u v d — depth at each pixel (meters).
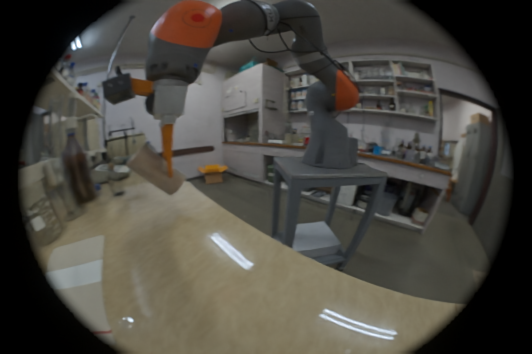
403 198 1.245
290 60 2.054
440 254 0.550
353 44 1.202
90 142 0.584
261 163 2.330
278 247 0.159
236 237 0.177
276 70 1.943
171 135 0.174
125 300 0.052
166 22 0.073
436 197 0.813
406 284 0.472
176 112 0.169
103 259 0.086
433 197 0.883
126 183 0.367
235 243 0.165
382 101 1.380
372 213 0.555
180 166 2.505
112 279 0.067
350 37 1.079
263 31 0.202
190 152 2.561
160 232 0.168
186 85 0.176
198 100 2.340
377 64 1.137
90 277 0.050
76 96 0.111
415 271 0.538
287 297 0.091
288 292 0.097
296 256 0.143
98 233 0.125
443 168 0.689
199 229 0.188
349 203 1.528
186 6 0.061
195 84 2.159
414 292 0.374
